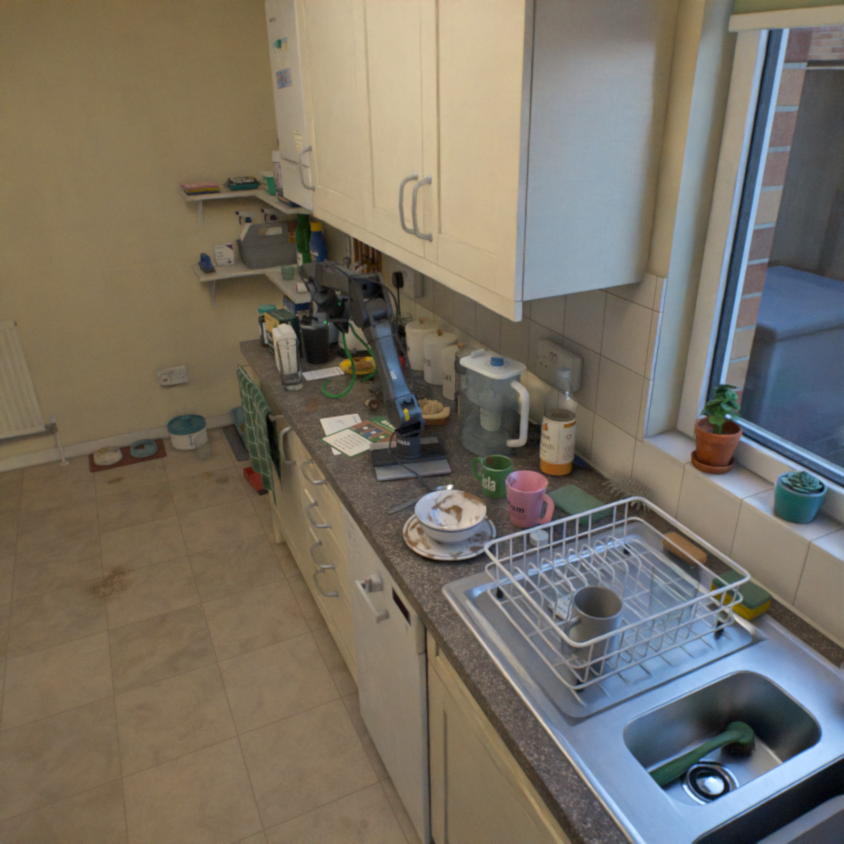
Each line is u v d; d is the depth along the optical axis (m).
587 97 1.231
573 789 0.960
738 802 0.935
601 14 1.180
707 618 1.257
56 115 3.105
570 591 1.331
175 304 3.650
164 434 3.887
